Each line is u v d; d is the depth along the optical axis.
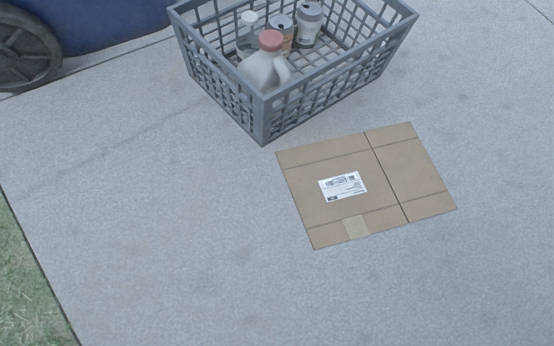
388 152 0.785
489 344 0.666
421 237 0.731
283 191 0.745
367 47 0.626
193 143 0.769
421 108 0.840
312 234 0.710
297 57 0.860
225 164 0.757
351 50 0.601
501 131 0.834
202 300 0.660
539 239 0.747
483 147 0.815
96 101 0.788
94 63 0.825
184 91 0.812
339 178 0.755
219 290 0.668
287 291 0.676
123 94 0.799
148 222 0.703
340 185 0.750
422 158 0.786
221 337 0.640
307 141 0.789
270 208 0.730
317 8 0.767
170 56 0.843
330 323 0.661
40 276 0.657
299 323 0.658
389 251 0.716
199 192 0.732
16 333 0.622
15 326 0.635
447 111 0.843
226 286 0.672
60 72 0.808
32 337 0.628
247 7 0.913
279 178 0.754
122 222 0.700
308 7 0.796
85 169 0.732
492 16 0.963
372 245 0.718
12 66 0.700
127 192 0.721
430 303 0.686
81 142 0.752
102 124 0.770
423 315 0.677
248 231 0.711
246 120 0.733
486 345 0.665
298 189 0.741
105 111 0.781
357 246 0.715
